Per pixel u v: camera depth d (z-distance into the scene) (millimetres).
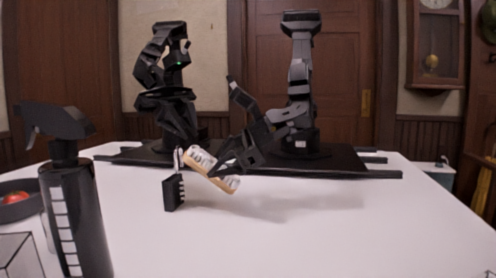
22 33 1180
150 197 572
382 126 1573
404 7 1419
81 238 257
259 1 1697
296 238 404
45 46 1337
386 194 558
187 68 1845
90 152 1021
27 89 1249
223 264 343
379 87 1551
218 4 1703
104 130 1875
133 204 533
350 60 1623
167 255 361
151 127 1998
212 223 458
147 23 1858
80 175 253
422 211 463
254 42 1753
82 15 1581
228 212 501
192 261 348
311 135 792
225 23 1717
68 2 1450
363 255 348
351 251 360
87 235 262
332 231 419
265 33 1723
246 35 1735
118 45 1937
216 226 447
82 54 1623
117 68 1949
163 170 775
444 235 373
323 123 1743
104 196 571
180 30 781
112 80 1911
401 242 370
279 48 1722
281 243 391
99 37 1756
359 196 556
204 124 1880
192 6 1750
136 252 364
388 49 1479
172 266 336
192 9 1754
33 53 1263
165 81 536
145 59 567
